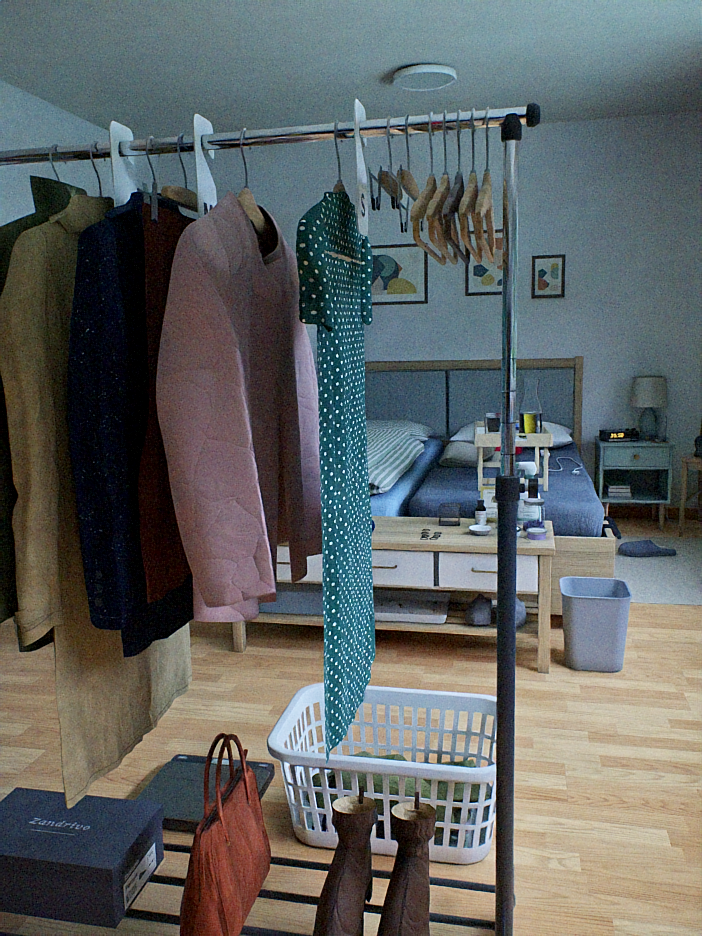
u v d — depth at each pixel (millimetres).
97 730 1360
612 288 4959
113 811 1636
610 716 2518
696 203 4781
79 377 1151
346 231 1307
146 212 1191
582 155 4877
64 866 1480
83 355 1143
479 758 2092
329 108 4457
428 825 1491
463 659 2981
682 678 2779
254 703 2664
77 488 1174
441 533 2983
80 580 1292
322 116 4615
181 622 1450
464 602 3198
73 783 1290
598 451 4915
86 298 1131
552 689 2716
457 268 5146
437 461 4453
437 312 5218
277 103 4338
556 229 4977
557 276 5000
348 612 1376
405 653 3050
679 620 3329
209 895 1392
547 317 5072
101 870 1463
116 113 4461
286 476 1421
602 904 1699
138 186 5211
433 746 2360
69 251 1252
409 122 1226
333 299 1243
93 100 4212
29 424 1141
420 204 1079
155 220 1215
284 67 3764
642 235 4874
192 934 1401
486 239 5058
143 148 1326
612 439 4773
